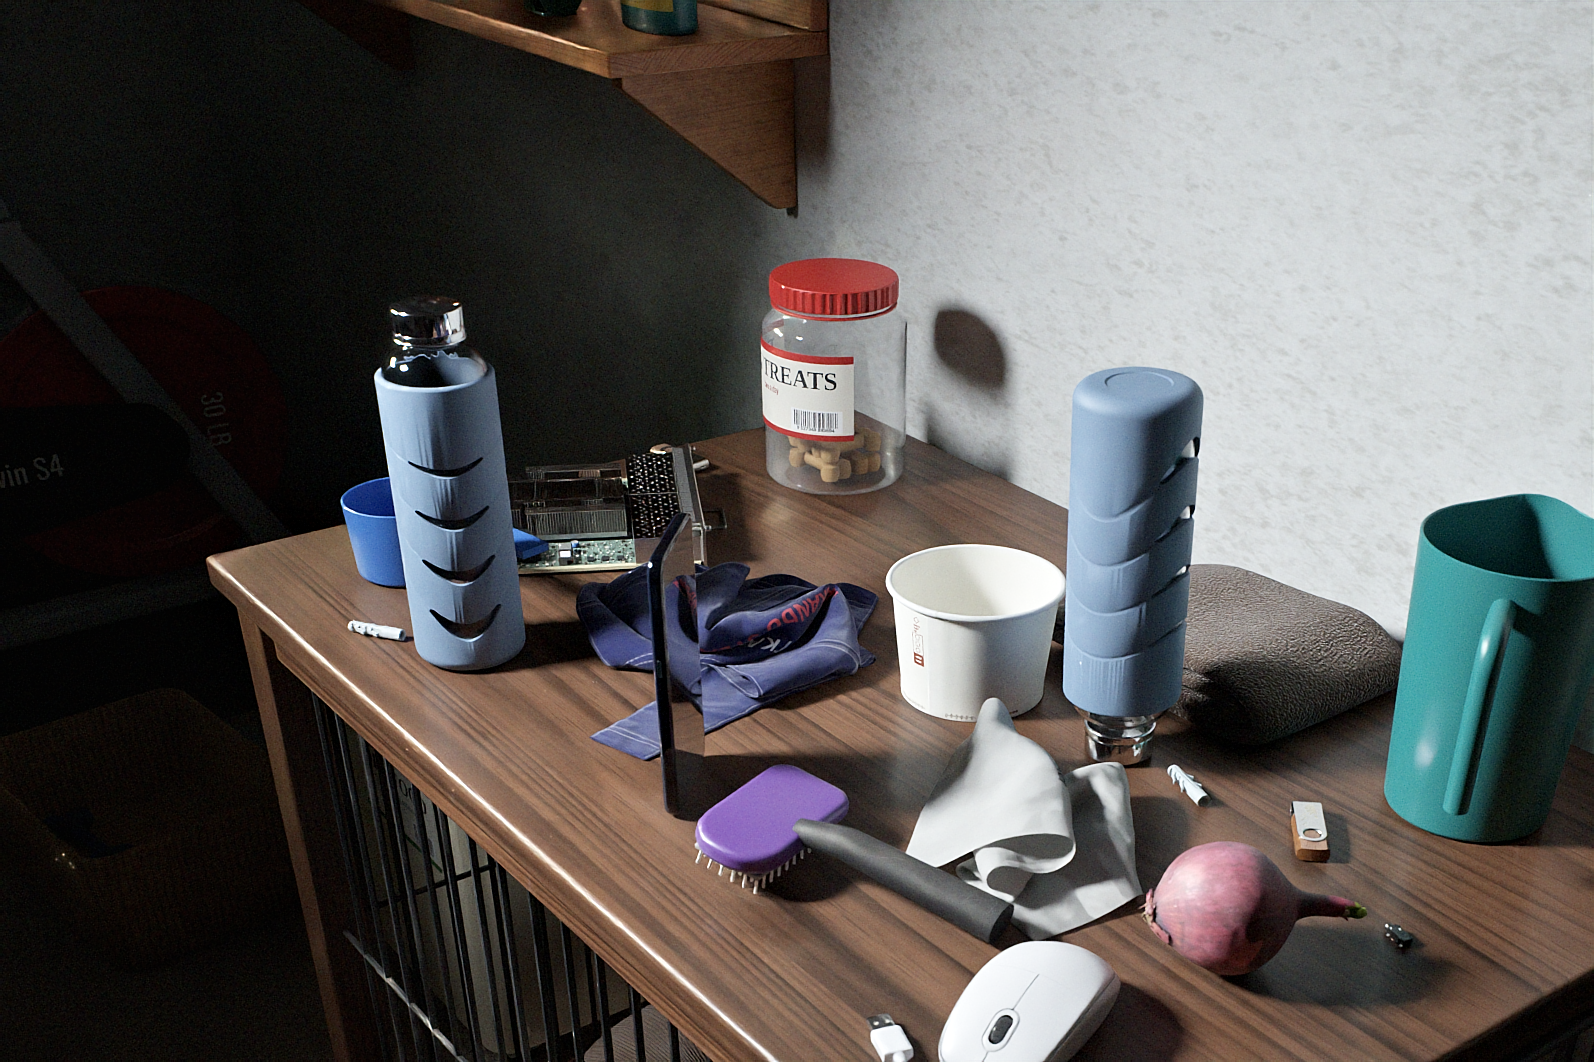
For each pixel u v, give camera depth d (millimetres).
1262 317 1287
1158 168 1315
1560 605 980
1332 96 1178
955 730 1180
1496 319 1140
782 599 1283
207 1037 1974
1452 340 1171
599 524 1414
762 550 1410
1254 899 921
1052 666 1258
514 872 1154
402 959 1448
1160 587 1060
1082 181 1379
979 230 1489
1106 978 910
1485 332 1149
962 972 963
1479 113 1100
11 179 2617
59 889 2089
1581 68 1040
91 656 2697
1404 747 1076
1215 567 1310
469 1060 1952
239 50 2579
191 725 2281
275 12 2436
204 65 2701
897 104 1514
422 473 1146
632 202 1895
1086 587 1069
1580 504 1139
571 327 2094
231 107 2678
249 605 1329
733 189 1743
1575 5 1030
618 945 1001
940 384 1599
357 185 2423
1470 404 1177
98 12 2585
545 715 1185
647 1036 1614
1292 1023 933
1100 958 931
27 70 2565
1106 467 1020
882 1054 895
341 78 2346
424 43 2134
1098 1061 904
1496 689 1014
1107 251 1384
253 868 2100
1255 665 1170
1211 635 1206
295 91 2476
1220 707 1178
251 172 2706
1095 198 1374
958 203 1497
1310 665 1186
